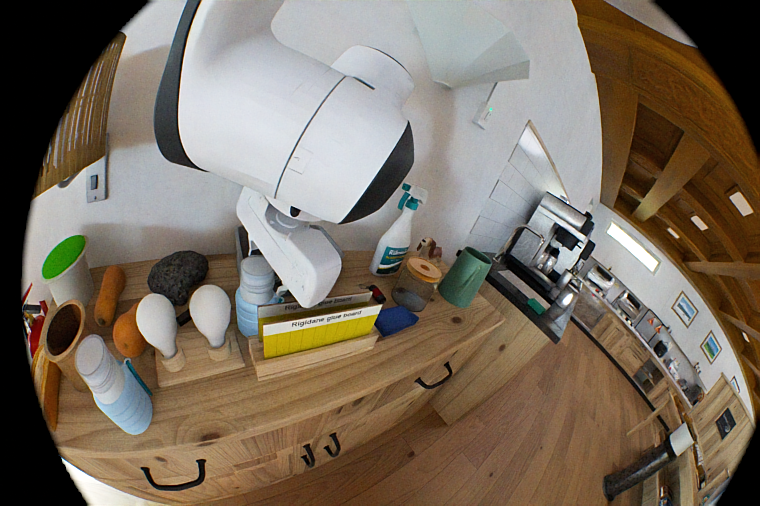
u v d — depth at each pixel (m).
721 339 1.328
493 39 0.289
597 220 3.866
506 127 0.739
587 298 3.791
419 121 0.542
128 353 0.157
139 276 0.270
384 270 0.644
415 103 0.494
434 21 0.286
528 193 1.205
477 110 0.606
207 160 0.085
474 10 0.222
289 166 0.098
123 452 0.076
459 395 1.213
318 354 0.336
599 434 1.581
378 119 0.100
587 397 2.073
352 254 0.699
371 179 0.113
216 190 0.358
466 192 0.876
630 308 3.102
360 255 0.714
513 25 0.378
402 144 0.113
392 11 0.265
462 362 0.857
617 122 1.078
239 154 0.086
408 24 0.307
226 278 0.402
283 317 0.299
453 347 0.534
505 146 0.816
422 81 0.452
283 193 0.114
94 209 0.141
